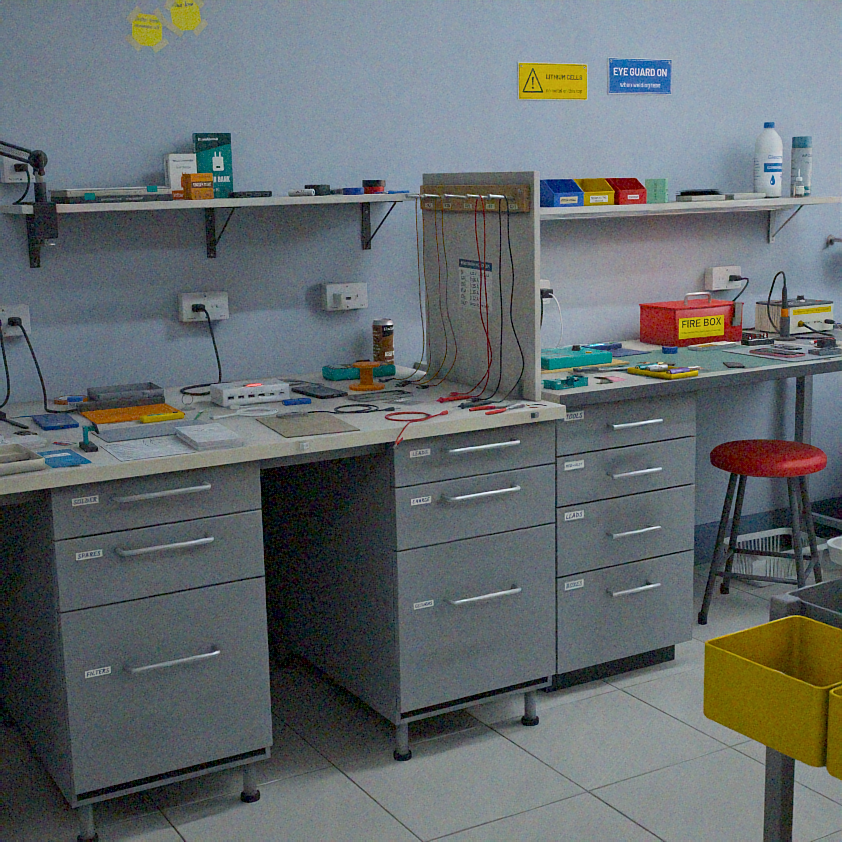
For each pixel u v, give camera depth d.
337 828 2.623
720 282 4.124
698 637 3.646
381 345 3.500
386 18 3.447
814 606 1.376
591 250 3.897
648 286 4.026
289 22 3.314
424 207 3.275
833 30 4.254
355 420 2.792
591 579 3.220
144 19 3.129
